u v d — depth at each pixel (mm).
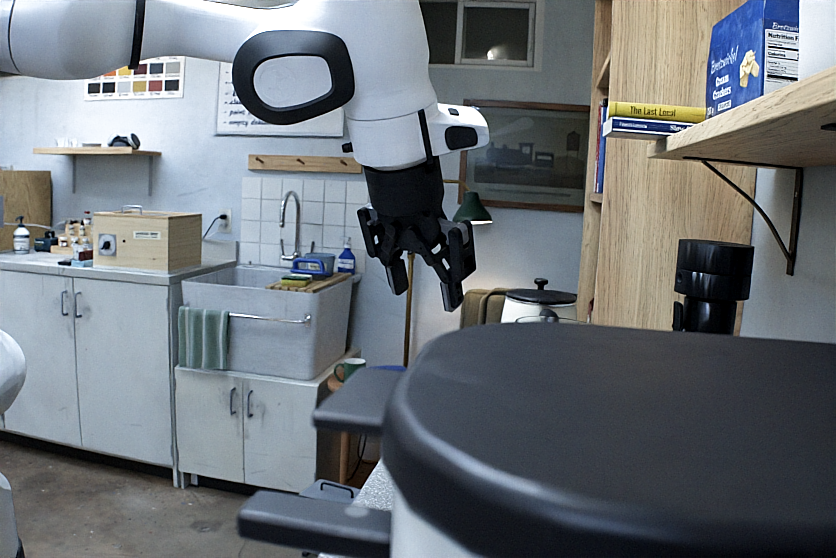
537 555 128
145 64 3125
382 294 3054
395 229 695
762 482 132
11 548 669
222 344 2503
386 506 814
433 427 161
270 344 2551
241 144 3088
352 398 214
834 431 162
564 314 1083
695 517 119
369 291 3064
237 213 3136
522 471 137
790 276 988
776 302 1045
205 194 3155
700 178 1212
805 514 116
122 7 589
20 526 2227
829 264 838
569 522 124
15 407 2818
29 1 536
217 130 3090
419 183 643
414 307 3034
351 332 3106
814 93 379
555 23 2754
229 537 2357
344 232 3046
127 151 2923
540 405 181
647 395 193
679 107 908
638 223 1246
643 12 1190
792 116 435
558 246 2879
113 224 2628
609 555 121
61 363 2728
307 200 3056
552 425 166
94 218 2642
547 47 2774
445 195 2942
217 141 3108
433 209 664
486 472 138
